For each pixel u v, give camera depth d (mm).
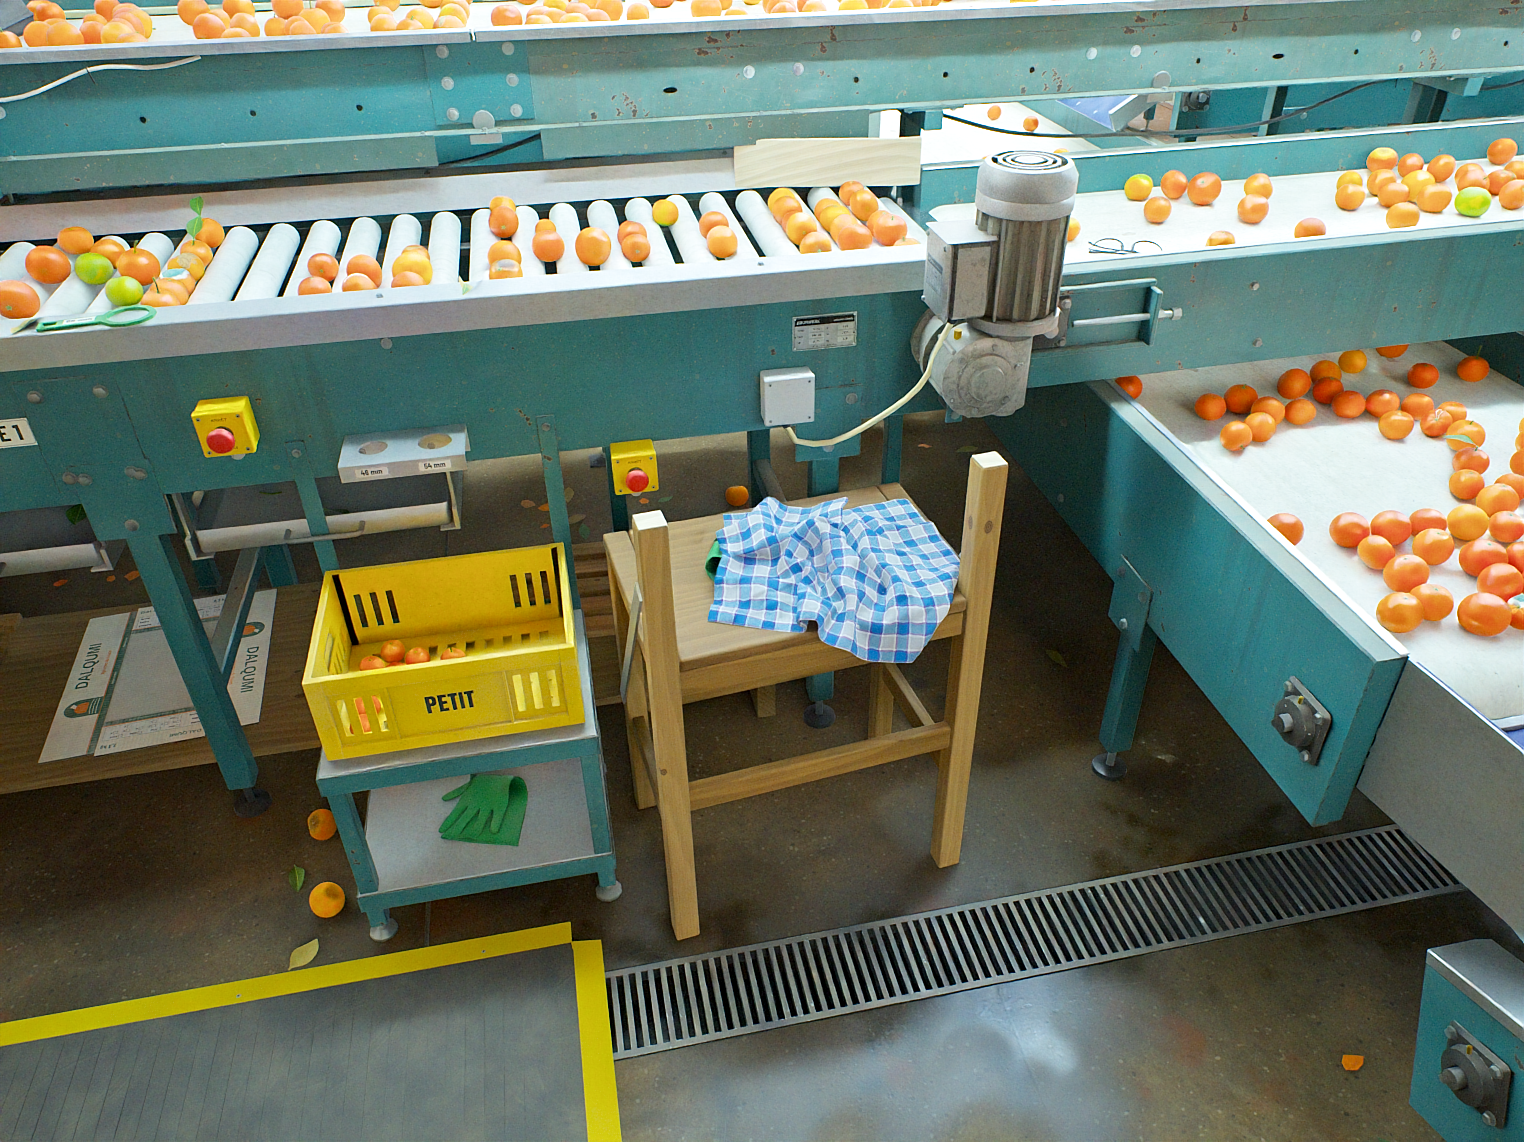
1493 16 2466
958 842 2037
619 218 2369
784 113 2235
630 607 1703
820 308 1841
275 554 2582
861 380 1933
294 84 2048
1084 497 2153
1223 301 1993
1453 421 2098
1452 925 1950
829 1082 1723
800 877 2051
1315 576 1559
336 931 1963
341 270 1937
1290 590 1559
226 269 1957
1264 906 1987
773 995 1956
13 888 2048
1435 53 2486
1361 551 1720
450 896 1920
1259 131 3236
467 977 1874
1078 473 2165
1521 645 1573
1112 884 2037
